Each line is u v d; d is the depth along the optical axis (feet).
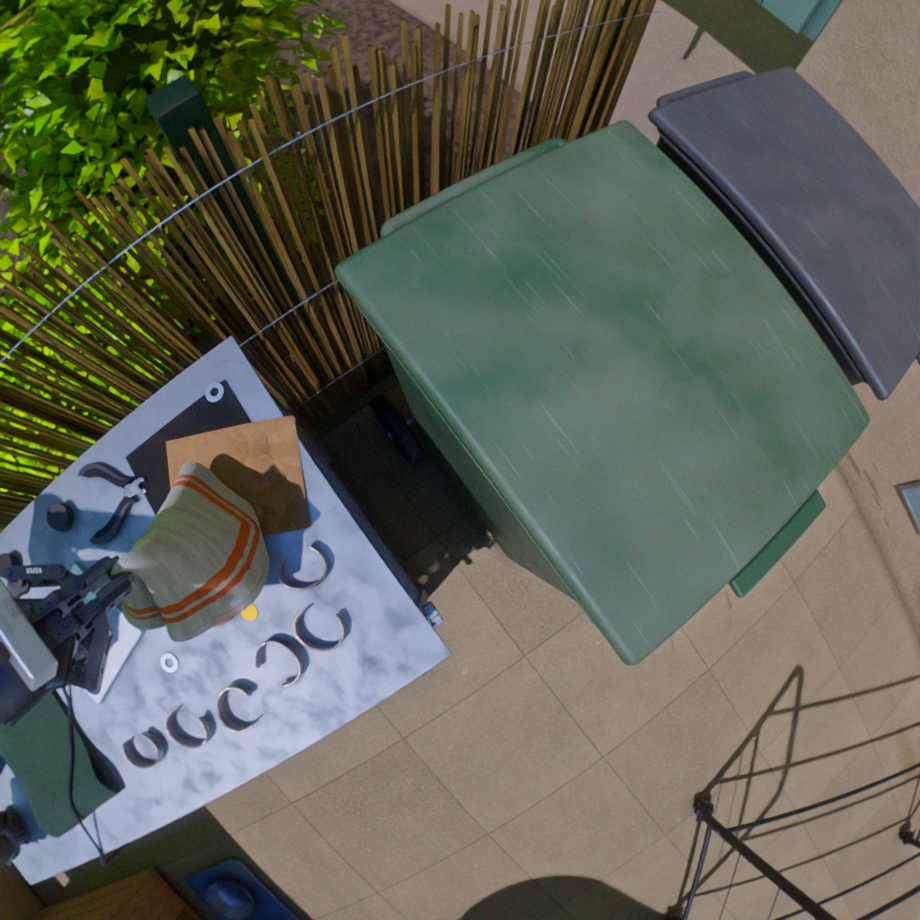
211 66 1.866
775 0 2.013
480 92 2.025
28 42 1.214
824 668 4.555
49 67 1.432
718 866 4.168
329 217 2.296
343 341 3.627
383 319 1.900
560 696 4.507
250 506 2.098
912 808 4.184
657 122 2.160
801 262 2.012
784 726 4.451
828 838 4.176
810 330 1.953
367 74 5.602
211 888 3.942
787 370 1.916
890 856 4.057
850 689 4.510
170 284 1.981
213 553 1.595
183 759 1.978
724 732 4.448
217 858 4.113
